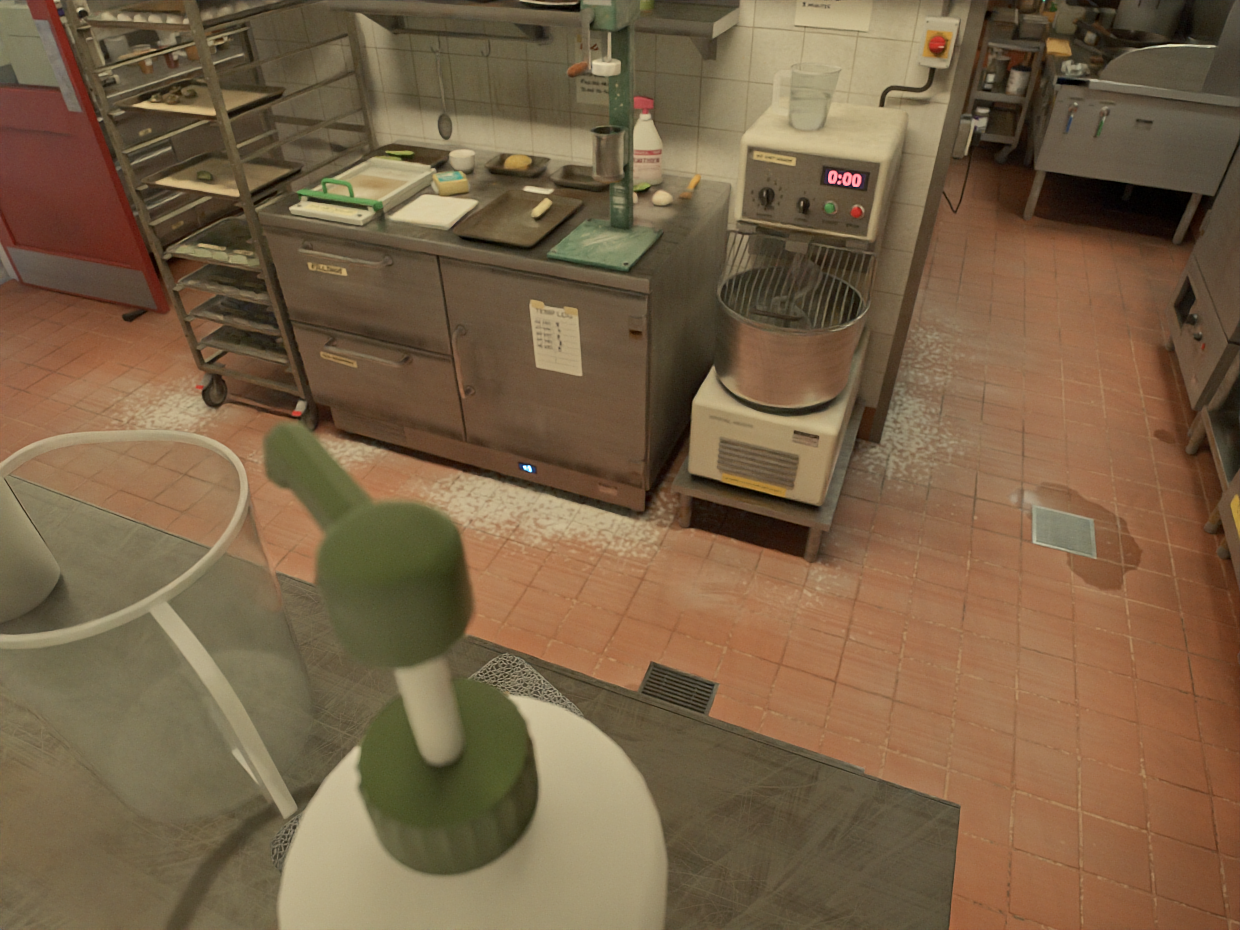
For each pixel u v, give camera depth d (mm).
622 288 2093
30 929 316
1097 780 1925
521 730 151
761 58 2335
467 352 2442
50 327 3688
